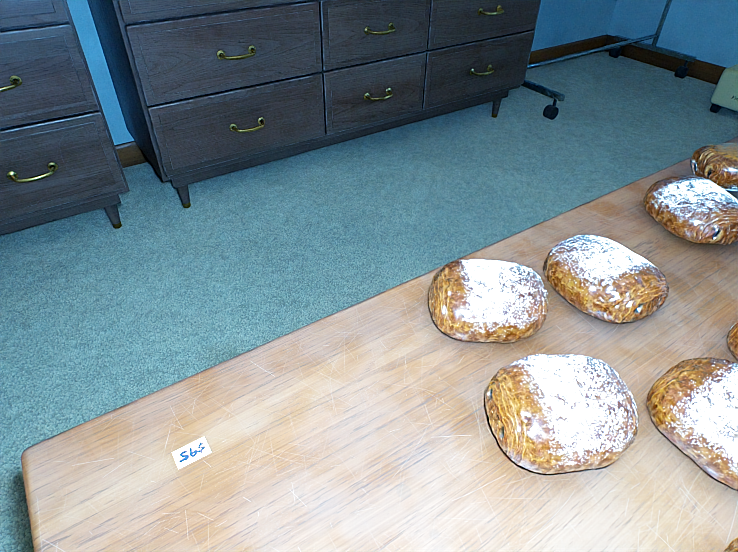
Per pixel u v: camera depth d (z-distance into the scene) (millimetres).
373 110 1746
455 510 346
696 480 364
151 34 1247
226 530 334
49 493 352
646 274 469
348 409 407
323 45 1516
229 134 1502
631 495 355
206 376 431
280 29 1417
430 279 532
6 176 1240
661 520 342
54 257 1433
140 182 1754
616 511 346
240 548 325
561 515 344
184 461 371
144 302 1294
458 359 449
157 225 1557
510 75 2027
